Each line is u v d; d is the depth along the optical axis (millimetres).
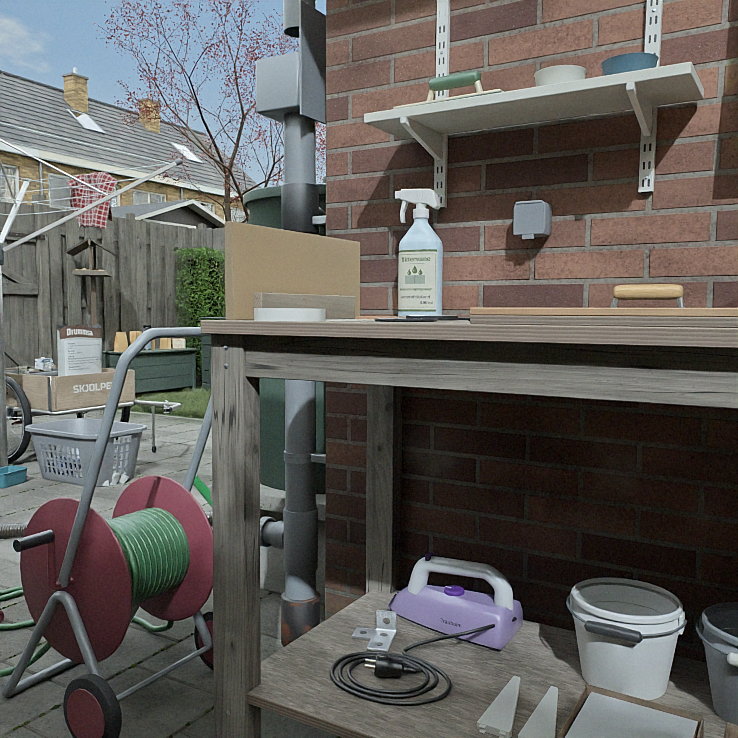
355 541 1768
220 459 1228
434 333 985
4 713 1615
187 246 8256
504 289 1534
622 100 1316
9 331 6504
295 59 1746
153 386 7405
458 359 1001
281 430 2173
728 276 1320
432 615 1472
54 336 6853
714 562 1364
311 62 1773
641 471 1419
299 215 1813
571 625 1510
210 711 1618
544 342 909
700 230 1339
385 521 1669
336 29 1700
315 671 1314
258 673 1265
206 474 3926
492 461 1574
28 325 6658
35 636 1597
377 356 1066
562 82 1311
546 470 1514
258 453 1235
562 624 1519
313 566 1906
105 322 7340
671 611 1298
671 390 865
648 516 1418
